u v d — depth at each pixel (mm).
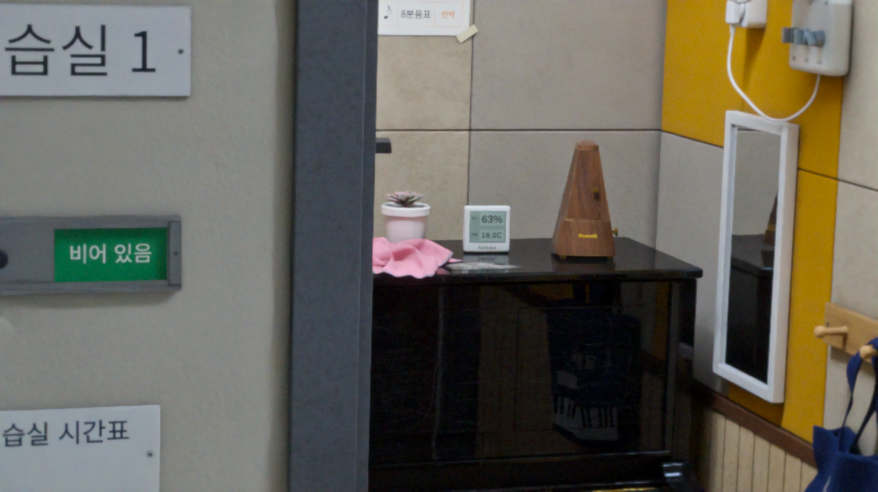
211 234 1865
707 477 4038
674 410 3898
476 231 3944
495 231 3950
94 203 1831
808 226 3607
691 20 4075
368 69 1881
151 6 1813
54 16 1790
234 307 1882
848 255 3469
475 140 4136
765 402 3786
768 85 3748
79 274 1834
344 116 1870
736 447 3905
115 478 1873
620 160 4232
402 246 3774
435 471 3804
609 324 3838
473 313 3758
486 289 3762
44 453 1850
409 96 4082
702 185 4039
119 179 1834
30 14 1784
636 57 4205
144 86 1822
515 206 4183
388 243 3863
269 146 1867
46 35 1791
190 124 1844
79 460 1860
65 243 1826
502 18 4111
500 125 4146
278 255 1886
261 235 1879
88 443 1860
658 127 4244
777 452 3736
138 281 1843
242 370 1894
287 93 1864
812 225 3593
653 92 4228
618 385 3864
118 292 1850
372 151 1894
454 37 4088
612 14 4175
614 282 3832
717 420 3986
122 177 1834
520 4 4116
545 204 4201
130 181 1837
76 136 1817
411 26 4057
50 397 1848
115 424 1864
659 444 3912
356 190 1885
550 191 4199
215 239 1867
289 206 1882
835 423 3524
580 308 3817
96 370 1856
